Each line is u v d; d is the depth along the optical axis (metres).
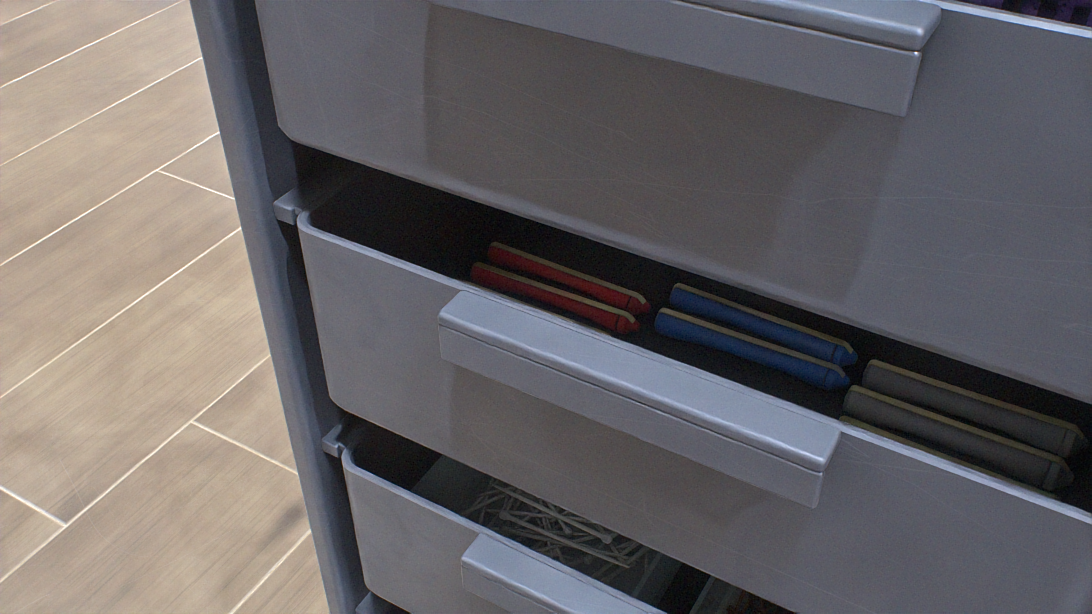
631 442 0.376
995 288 0.269
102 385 1.083
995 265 0.266
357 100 0.351
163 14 1.796
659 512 0.390
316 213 0.420
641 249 0.324
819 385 0.466
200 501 0.962
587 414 0.355
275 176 0.418
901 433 0.451
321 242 0.405
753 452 0.324
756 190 0.290
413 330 0.406
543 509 0.574
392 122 0.349
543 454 0.407
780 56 0.247
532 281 0.516
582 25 0.270
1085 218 0.247
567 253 0.553
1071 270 0.256
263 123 0.402
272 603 0.877
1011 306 0.270
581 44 0.293
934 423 0.438
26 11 1.810
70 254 1.260
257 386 1.080
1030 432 0.436
